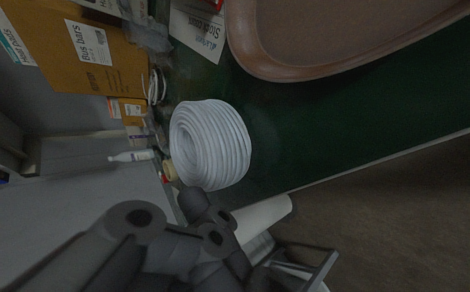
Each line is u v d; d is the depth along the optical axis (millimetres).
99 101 723
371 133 91
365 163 97
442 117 70
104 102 738
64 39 333
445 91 68
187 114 169
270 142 155
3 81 521
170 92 358
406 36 66
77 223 963
